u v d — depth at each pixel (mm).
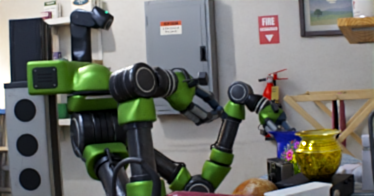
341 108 2052
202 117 1169
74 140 1301
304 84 2789
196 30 2872
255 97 1694
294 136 1409
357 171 1279
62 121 3064
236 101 1712
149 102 1055
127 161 684
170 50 2927
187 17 2888
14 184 1410
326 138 1119
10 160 1409
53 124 1538
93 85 1272
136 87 1040
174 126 3049
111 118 1306
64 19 3044
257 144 2885
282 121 1674
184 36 2897
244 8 2891
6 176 3483
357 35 1439
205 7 2859
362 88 2680
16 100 1410
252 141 2895
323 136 1112
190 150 3019
